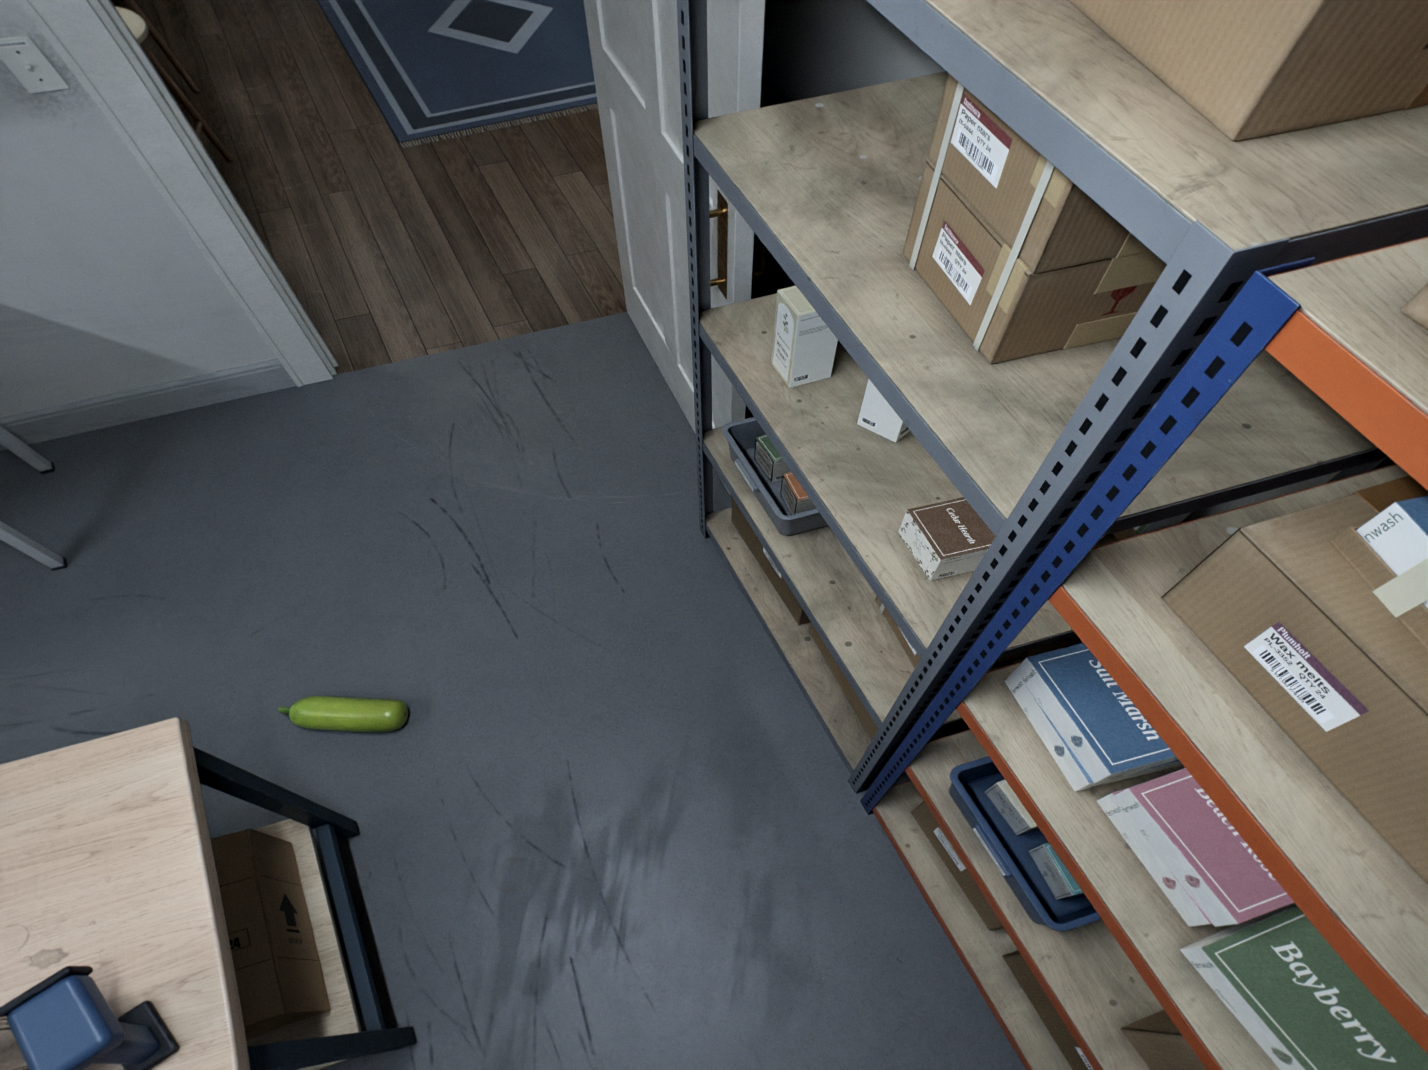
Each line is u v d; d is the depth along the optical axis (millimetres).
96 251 2408
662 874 2168
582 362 3075
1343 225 619
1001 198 1000
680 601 2564
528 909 2131
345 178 3628
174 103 2173
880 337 1172
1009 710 1354
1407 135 666
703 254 1693
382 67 4045
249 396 3012
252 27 4243
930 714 1506
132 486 2818
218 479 2828
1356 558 779
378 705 2320
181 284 2574
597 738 2350
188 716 2405
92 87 2038
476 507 2754
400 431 2922
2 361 2624
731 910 2122
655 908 2128
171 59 3832
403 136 3767
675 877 2164
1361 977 797
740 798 2261
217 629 2544
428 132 3780
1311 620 785
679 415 2941
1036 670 1264
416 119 3830
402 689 2435
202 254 2510
